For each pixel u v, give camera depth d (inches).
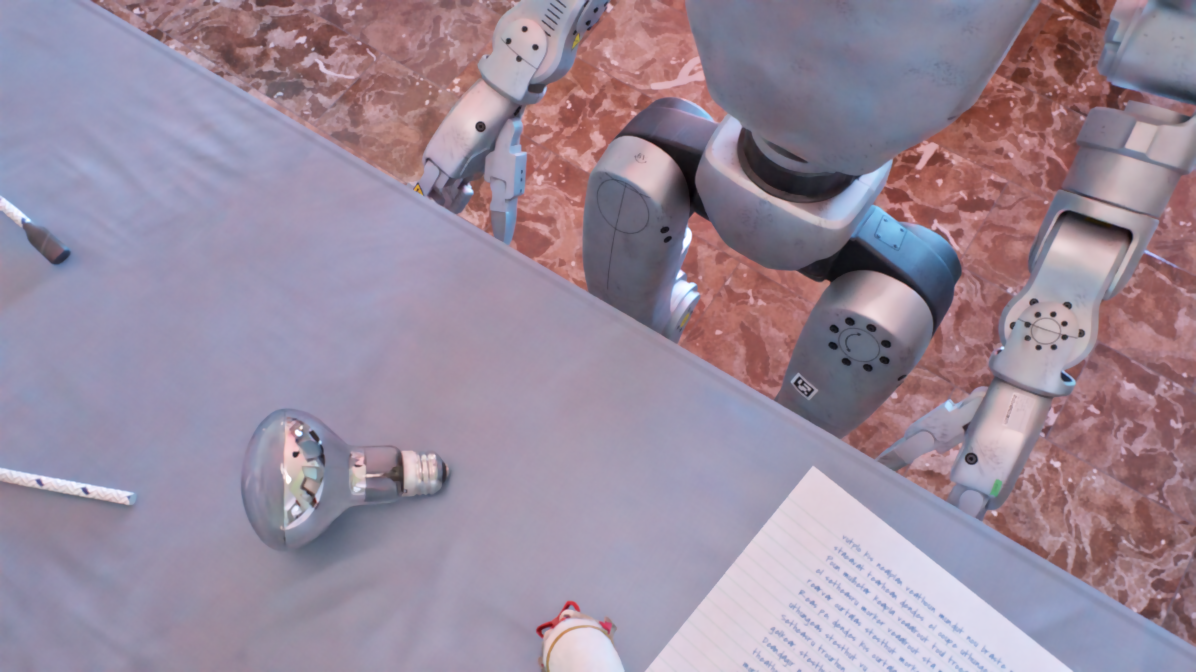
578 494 20.76
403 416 21.60
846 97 20.01
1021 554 20.00
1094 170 21.25
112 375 22.20
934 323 27.98
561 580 20.02
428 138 63.58
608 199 30.58
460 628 19.68
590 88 64.92
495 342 22.29
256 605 19.98
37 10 26.79
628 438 21.25
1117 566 51.11
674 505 20.61
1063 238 21.72
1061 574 19.81
